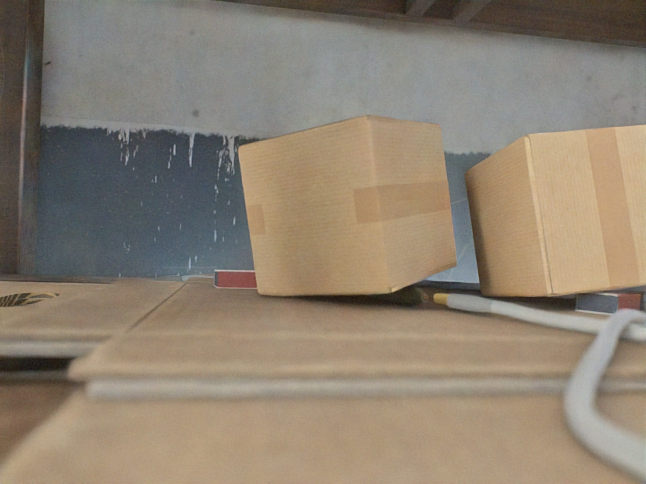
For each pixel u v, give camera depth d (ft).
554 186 1.120
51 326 0.716
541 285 1.119
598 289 1.113
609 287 1.117
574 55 3.003
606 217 1.124
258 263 1.206
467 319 0.952
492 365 0.584
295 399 0.519
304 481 0.343
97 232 2.597
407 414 0.487
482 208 1.359
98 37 2.589
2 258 2.212
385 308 1.068
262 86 2.720
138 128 2.622
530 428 0.462
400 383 0.547
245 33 2.703
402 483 0.345
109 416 0.450
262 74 2.719
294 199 1.118
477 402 0.533
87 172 2.586
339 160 1.045
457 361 0.597
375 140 1.015
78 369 0.509
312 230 1.103
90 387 0.492
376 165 1.011
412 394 0.548
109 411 0.463
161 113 2.641
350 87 2.795
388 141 1.055
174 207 2.654
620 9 2.729
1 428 0.484
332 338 0.710
